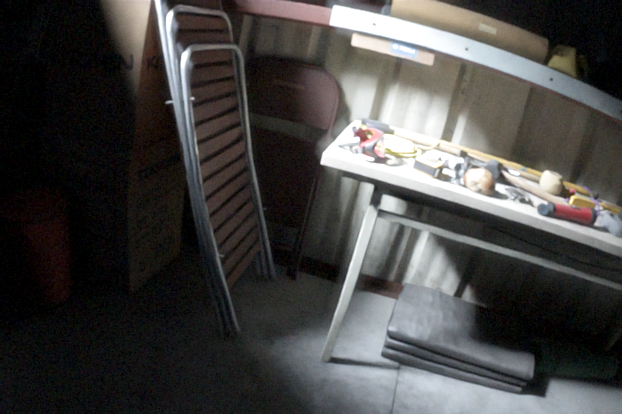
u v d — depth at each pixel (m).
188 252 1.959
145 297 1.596
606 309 1.699
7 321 1.238
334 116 1.678
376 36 1.264
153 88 1.306
